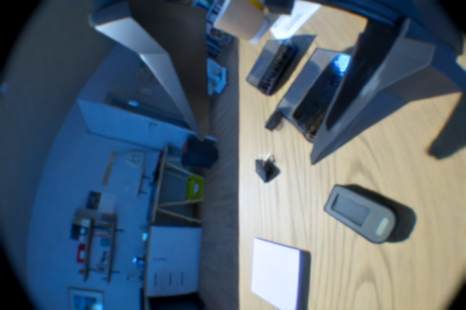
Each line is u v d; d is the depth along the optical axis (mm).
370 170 107
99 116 1728
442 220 56
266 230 186
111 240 1644
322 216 132
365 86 54
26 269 832
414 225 71
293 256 137
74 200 1652
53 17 733
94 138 2071
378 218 86
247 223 220
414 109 83
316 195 143
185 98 74
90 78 2235
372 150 108
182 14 57
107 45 2350
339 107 73
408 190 80
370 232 88
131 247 1919
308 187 153
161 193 2465
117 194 2057
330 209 118
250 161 252
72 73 1625
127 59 2822
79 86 1966
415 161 79
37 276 921
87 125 1880
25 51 593
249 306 171
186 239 1957
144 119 1866
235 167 1749
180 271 1754
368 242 94
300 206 155
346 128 64
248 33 317
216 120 2713
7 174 728
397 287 65
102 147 2116
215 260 1640
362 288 85
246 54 382
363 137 116
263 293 151
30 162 1146
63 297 1053
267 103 249
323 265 117
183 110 82
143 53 57
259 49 323
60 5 722
